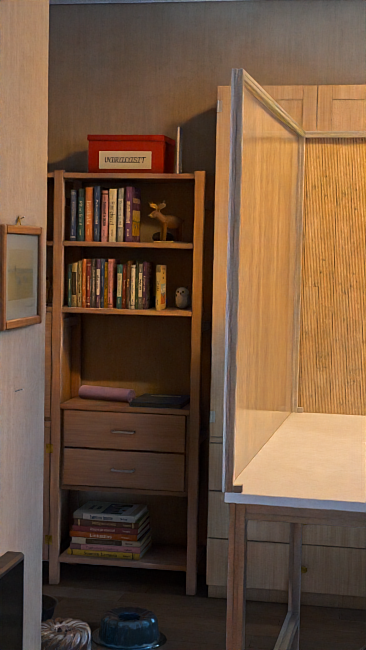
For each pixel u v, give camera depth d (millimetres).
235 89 2443
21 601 1619
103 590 4666
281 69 4747
